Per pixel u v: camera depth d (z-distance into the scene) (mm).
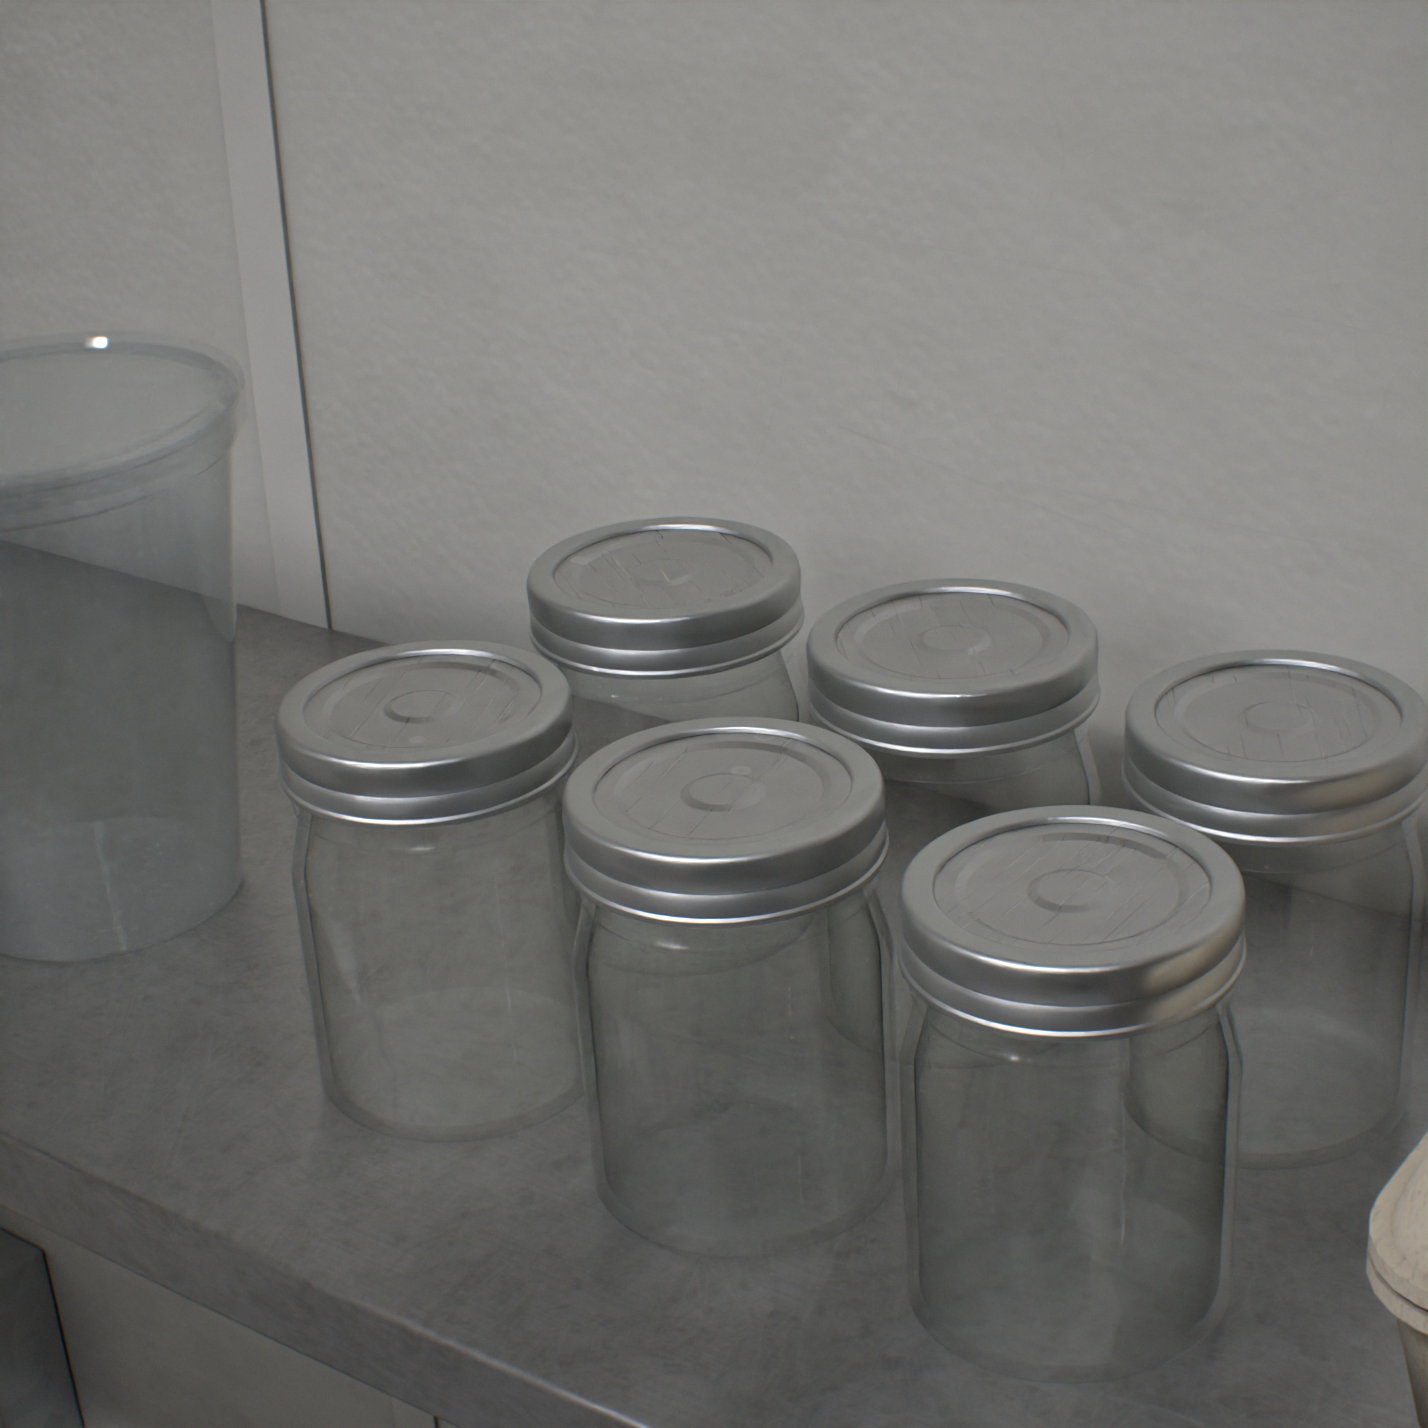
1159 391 732
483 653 684
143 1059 716
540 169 828
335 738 648
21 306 996
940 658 671
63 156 952
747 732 639
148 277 949
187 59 899
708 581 720
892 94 746
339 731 653
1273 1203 634
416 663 683
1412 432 692
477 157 841
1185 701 642
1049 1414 573
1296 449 714
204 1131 685
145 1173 669
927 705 650
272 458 942
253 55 877
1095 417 747
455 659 683
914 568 802
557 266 838
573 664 709
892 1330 602
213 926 777
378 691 672
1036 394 755
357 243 884
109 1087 704
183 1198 659
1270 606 736
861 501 804
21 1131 688
